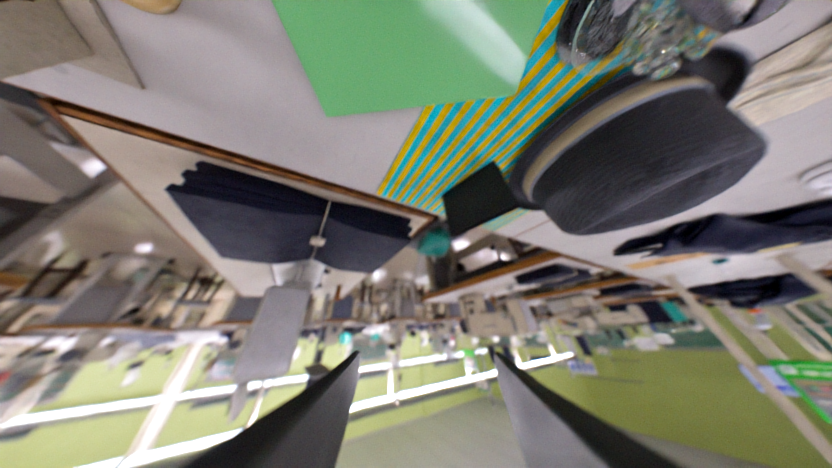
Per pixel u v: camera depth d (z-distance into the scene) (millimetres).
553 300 1783
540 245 607
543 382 9757
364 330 3886
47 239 1683
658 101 189
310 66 169
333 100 194
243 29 154
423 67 175
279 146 247
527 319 976
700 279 1388
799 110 248
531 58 182
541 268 835
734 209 476
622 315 2153
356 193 342
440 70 177
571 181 239
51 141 874
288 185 309
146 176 276
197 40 158
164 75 177
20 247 689
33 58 130
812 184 354
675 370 6553
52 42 136
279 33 157
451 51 166
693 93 182
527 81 198
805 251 877
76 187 804
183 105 199
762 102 217
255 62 173
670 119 180
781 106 219
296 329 478
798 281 1339
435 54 167
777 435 5012
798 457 4759
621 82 202
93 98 189
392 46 161
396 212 396
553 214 290
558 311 1732
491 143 262
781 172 359
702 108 173
